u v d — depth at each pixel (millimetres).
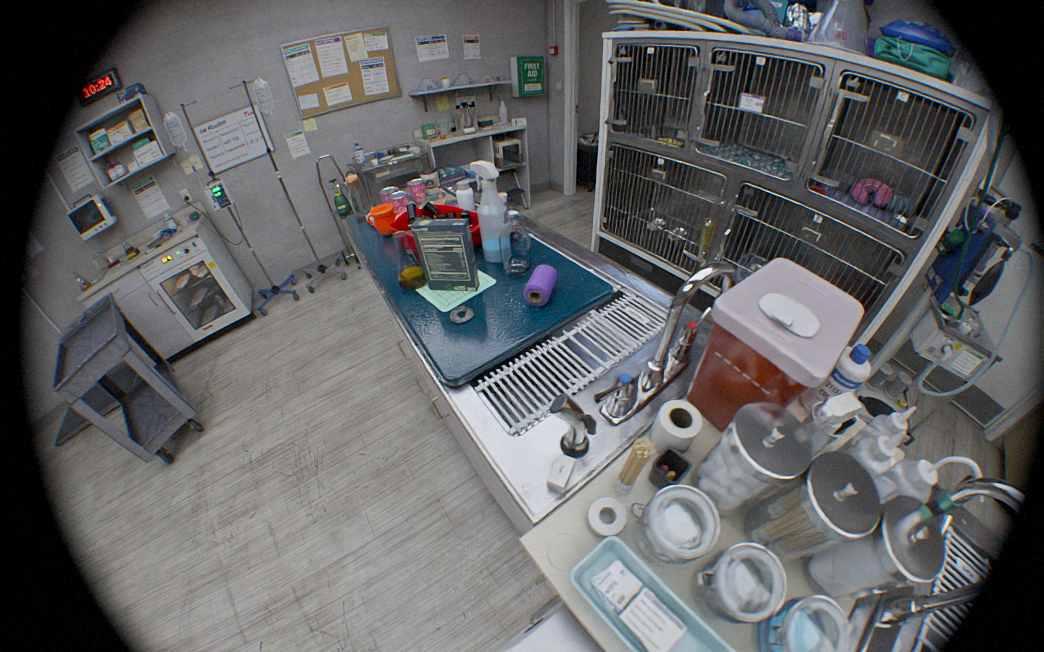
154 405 1396
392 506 1283
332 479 1363
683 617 325
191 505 1175
